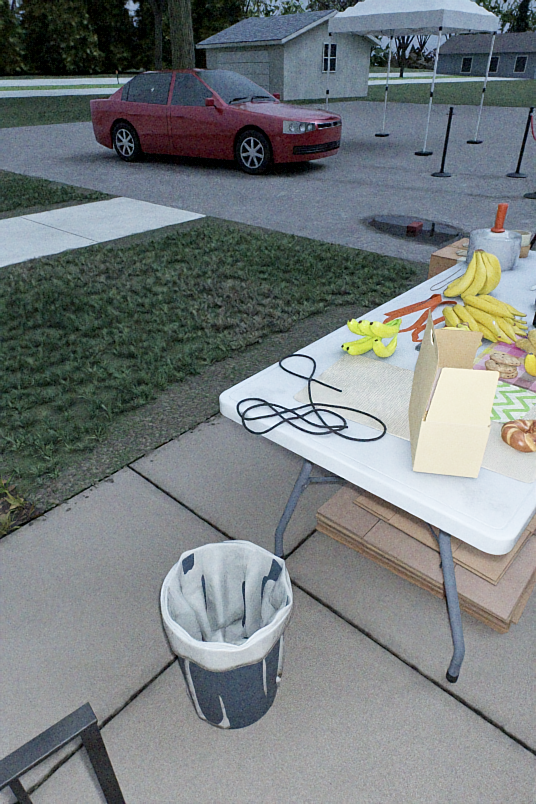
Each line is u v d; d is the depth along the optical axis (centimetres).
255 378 142.6
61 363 306.9
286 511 165.9
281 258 472.7
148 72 896.5
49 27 4217.0
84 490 215.6
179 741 134.3
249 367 301.0
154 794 124.5
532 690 144.5
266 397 134.4
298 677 148.1
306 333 338.9
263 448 237.4
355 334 165.6
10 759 73.7
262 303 382.7
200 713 136.6
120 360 309.4
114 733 136.0
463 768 128.6
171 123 881.5
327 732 135.8
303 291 395.2
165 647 156.1
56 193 706.5
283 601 126.1
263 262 455.4
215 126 839.7
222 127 833.5
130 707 141.5
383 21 968.6
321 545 189.0
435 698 142.9
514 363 140.3
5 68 4203.1
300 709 140.7
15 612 166.6
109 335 338.7
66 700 143.2
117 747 133.2
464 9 964.3
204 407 265.4
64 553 186.8
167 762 130.2
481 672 148.9
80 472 223.4
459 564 171.1
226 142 841.8
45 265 461.0
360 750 132.2
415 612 165.5
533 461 111.3
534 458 112.2
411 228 546.0
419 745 133.1
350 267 436.2
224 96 952.2
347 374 143.5
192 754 131.7
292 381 141.1
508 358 142.3
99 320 359.0
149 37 4663.4
